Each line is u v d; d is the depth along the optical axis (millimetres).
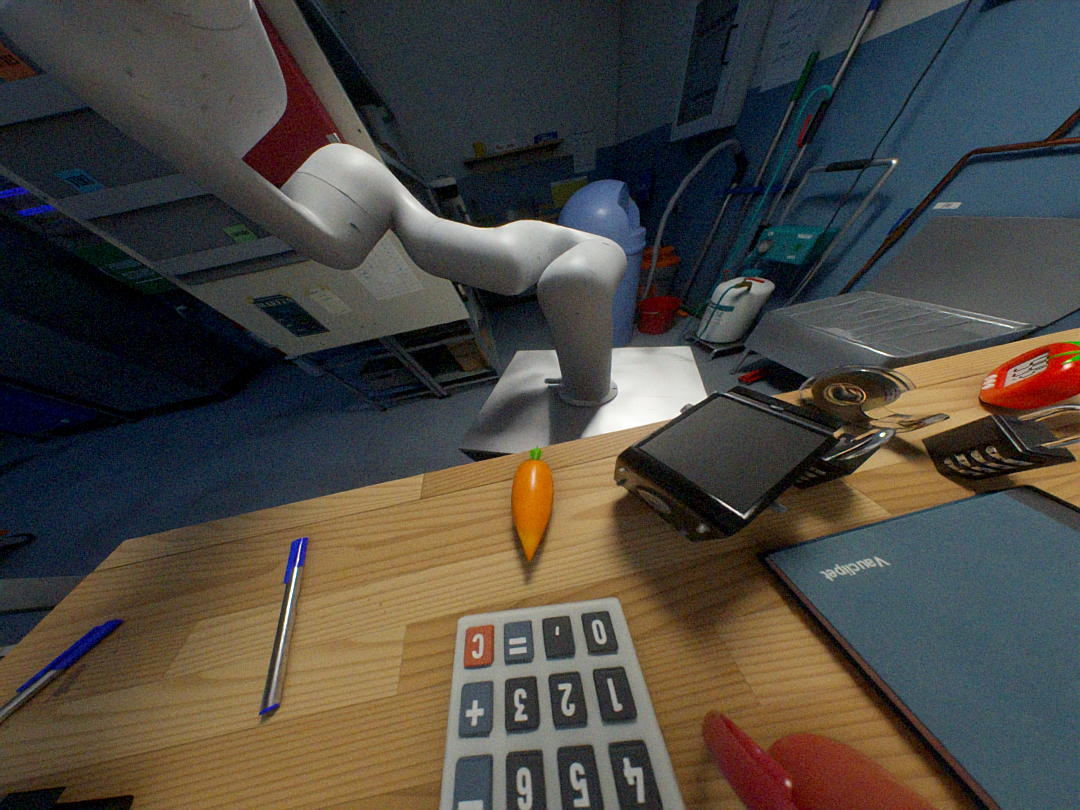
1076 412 231
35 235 1521
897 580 154
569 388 467
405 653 180
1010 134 664
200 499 1304
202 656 199
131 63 142
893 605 146
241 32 157
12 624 959
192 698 181
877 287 995
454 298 1069
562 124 1977
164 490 1405
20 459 1967
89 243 1630
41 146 575
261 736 161
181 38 150
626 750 124
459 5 1492
